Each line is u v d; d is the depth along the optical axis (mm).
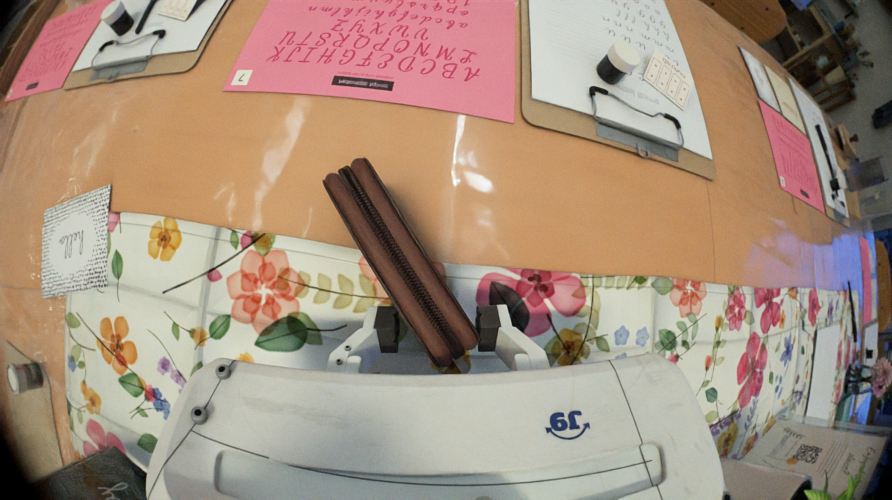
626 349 221
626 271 235
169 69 194
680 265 247
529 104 244
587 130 250
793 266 295
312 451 76
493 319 143
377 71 228
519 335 133
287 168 203
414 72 234
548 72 253
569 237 231
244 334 176
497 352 145
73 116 166
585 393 97
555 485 71
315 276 192
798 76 1919
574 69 260
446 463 77
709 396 228
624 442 79
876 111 1106
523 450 80
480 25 256
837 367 301
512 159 235
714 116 304
